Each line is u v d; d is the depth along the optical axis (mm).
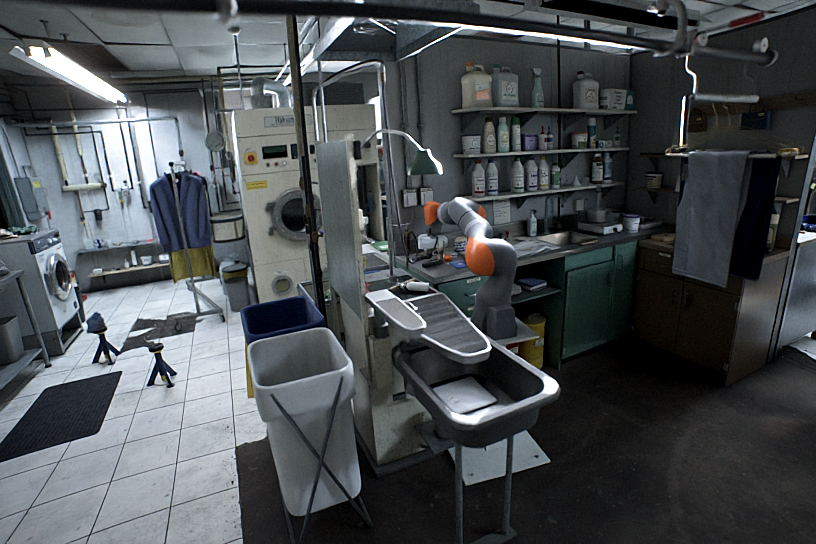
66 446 2307
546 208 3103
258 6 705
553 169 3021
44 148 4776
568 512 1721
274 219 4018
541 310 2971
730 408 2284
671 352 2802
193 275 4286
